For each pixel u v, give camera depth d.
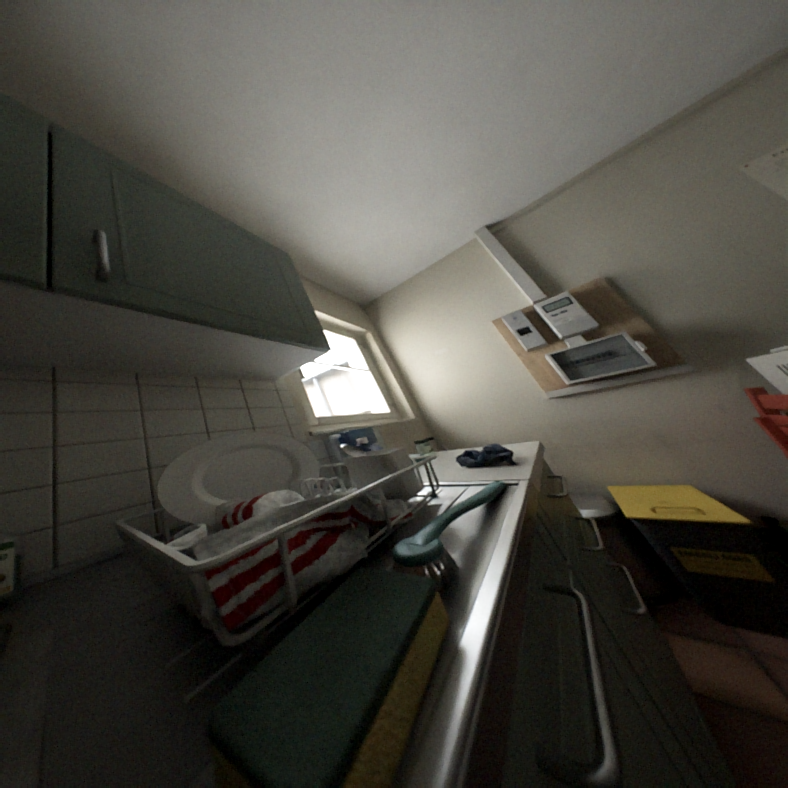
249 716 0.084
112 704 0.118
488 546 0.197
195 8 0.482
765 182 0.731
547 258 1.063
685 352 0.830
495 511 0.263
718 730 0.427
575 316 0.945
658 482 0.871
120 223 0.351
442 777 0.071
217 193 0.821
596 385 0.946
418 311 1.448
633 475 0.909
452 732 0.081
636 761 0.179
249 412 0.637
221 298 0.415
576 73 0.685
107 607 0.212
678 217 0.837
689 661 0.537
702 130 0.804
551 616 0.205
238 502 0.324
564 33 0.606
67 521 0.344
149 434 0.463
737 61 0.725
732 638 0.567
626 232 0.914
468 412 1.275
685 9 0.603
